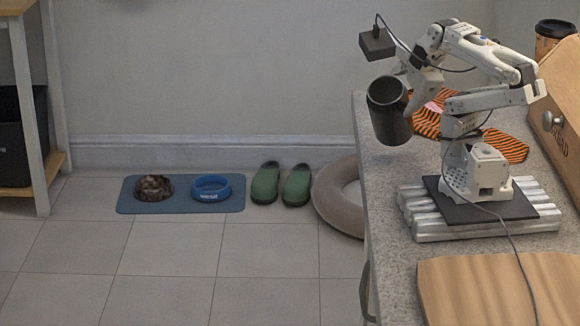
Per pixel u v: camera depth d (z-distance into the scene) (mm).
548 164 1319
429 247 1104
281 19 2978
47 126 3100
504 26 2830
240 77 3085
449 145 1141
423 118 1464
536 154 1352
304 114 3151
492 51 1089
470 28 1116
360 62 3049
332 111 3142
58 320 2385
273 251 2728
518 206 1128
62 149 3157
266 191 2973
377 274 1048
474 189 1126
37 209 2897
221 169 3247
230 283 2566
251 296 2505
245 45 3026
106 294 2507
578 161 1184
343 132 3183
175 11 2969
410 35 2996
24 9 2576
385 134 1283
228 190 3041
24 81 2668
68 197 3047
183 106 3144
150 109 3152
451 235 1114
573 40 1369
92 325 2368
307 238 2799
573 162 1207
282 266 2650
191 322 2389
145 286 2548
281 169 3242
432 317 942
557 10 2207
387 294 1010
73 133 3205
